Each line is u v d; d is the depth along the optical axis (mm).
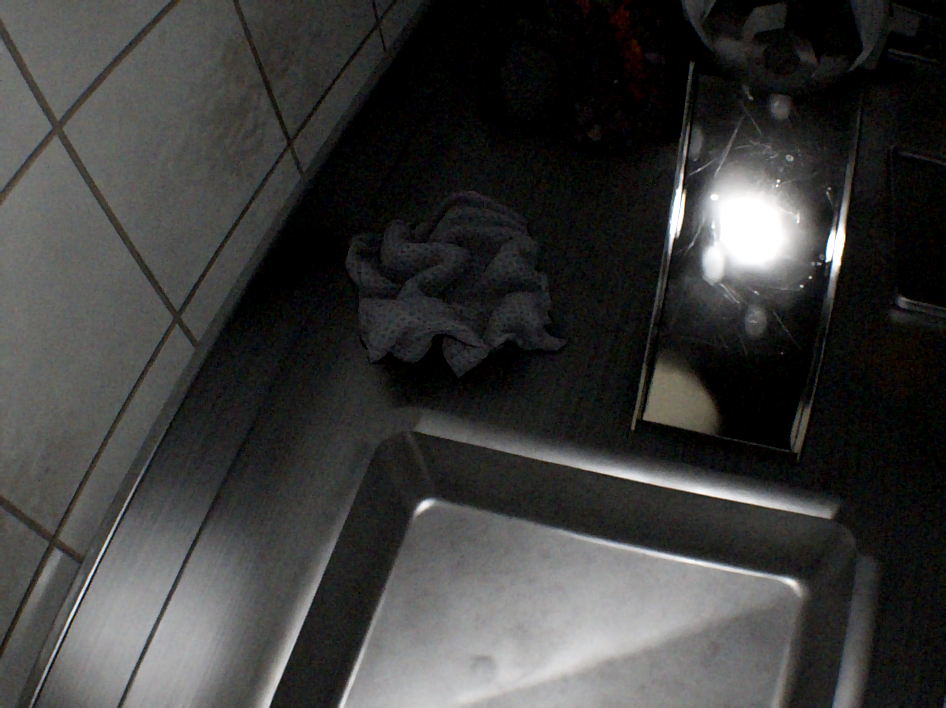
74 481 385
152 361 434
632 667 391
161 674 425
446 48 691
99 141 357
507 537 446
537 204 594
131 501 408
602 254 557
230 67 441
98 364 390
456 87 694
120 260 392
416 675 406
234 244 489
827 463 441
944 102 606
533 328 498
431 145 651
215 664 426
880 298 500
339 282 579
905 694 352
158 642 438
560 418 488
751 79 301
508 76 692
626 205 581
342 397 521
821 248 304
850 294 506
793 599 395
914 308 484
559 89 671
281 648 363
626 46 602
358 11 565
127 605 415
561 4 597
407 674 407
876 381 465
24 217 321
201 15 403
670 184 587
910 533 404
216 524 480
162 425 431
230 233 482
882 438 442
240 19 437
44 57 307
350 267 529
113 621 404
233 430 497
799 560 393
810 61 264
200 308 469
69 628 368
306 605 375
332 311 564
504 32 631
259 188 502
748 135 308
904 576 391
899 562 396
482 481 438
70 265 357
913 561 394
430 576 439
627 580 420
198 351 458
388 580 440
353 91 588
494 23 748
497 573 434
